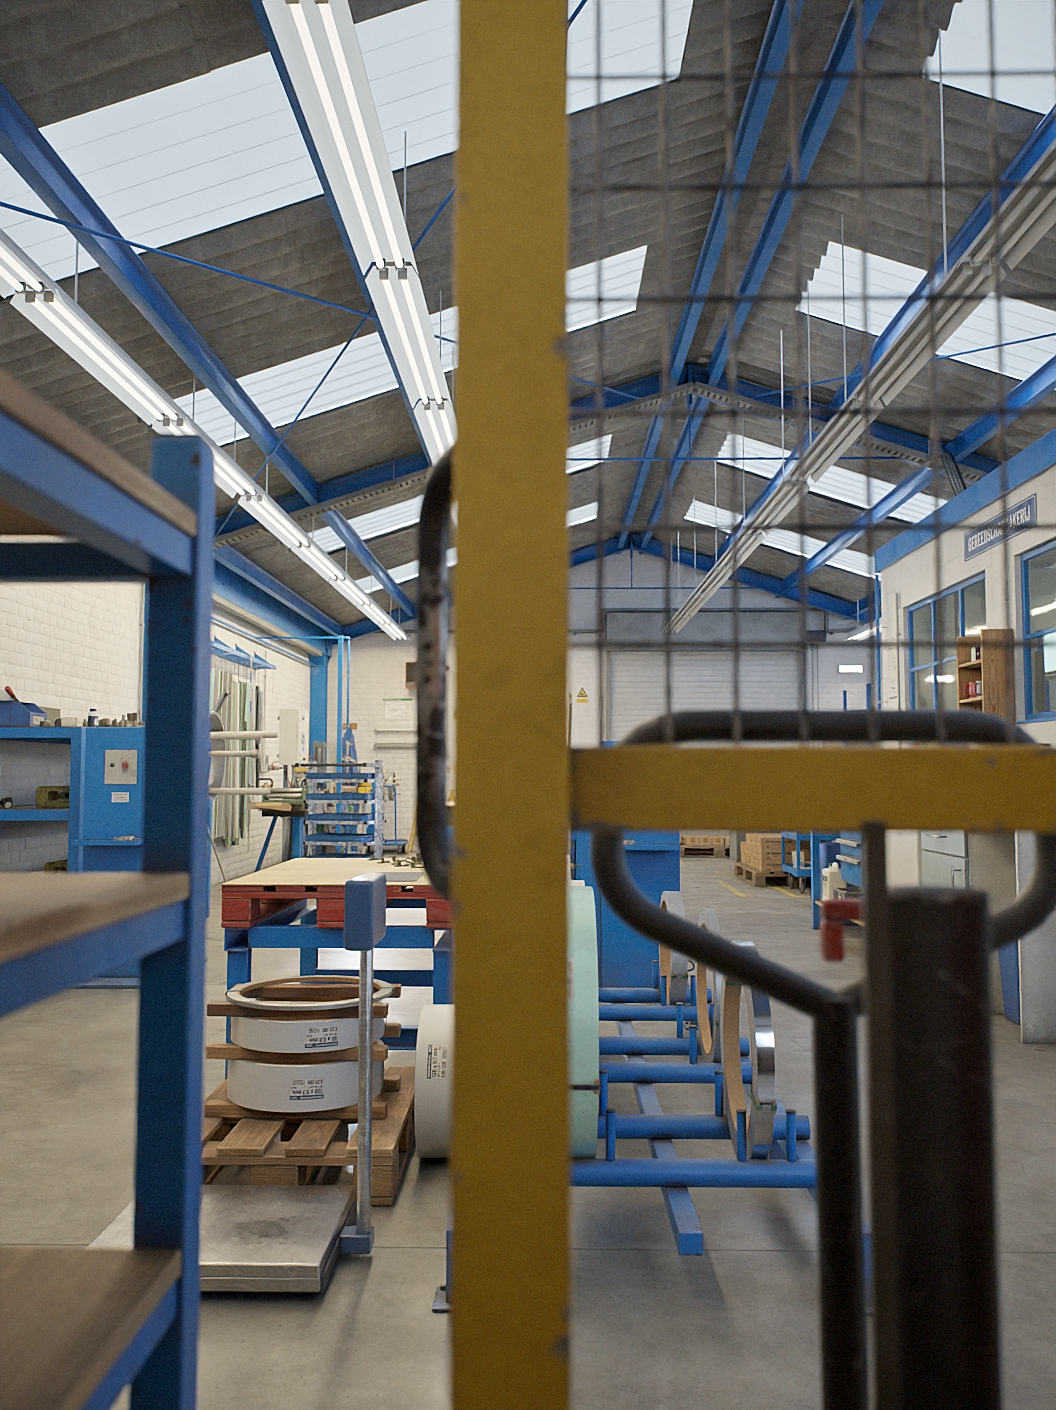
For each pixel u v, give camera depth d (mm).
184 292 5692
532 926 568
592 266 7139
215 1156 2858
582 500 12961
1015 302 6870
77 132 4423
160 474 863
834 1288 802
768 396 9263
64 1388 635
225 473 7042
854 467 10437
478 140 596
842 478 11164
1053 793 647
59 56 3912
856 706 15882
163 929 793
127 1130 3452
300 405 7827
